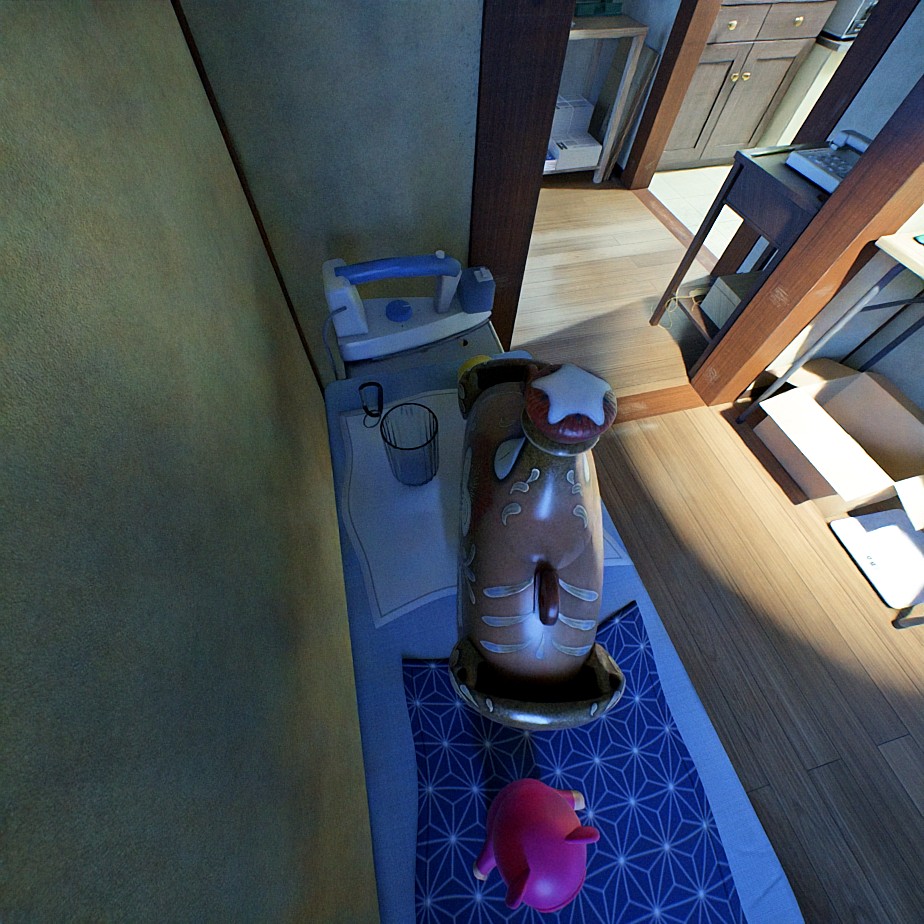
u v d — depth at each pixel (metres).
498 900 0.328
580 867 0.243
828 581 1.249
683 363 1.739
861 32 1.328
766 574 1.258
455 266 0.610
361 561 0.473
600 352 1.766
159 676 0.215
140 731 0.194
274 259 0.725
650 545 1.302
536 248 2.181
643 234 2.271
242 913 0.246
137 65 0.338
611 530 0.501
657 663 0.423
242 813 0.269
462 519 0.272
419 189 0.692
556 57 0.582
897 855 0.920
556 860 0.239
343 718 0.588
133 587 0.209
